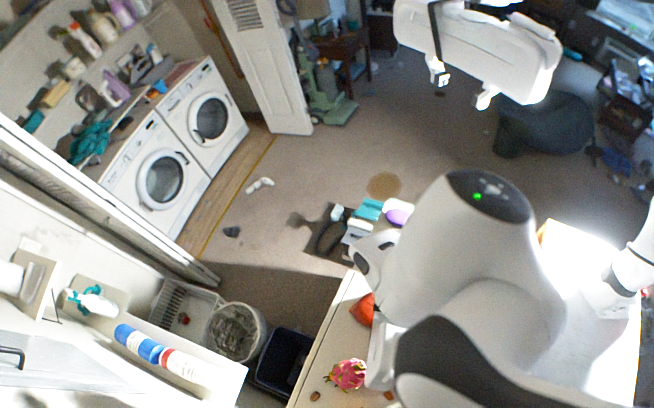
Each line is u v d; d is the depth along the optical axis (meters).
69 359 0.425
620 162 1.458
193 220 1.791
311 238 1.716
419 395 0.198
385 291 0.289
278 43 0.863
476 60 0.160
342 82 1.546
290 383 1.714
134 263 1.294
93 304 0.772
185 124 1.220
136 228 0.966
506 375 0.165
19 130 0.255
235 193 1.762
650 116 1.064
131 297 0.901
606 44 1.133
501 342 0.178
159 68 0.865
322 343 0.773
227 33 0.752
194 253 1.784
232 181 1.770
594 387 0.678
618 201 1.536
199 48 0.946
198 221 1.787
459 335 0.178
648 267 0.444
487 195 0.160
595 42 1.221
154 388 0.601
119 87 0.729
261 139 1.759
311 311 1.712
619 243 1.546
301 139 1.732
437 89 1.650
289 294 1.724
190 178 1.572
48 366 0.334
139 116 0.946
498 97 1.471
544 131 1.350
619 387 0.670
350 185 1.700
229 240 1.762
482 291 0.203
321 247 1.711
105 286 0.908
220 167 1.761
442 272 0.216
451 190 0.163
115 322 0.899
